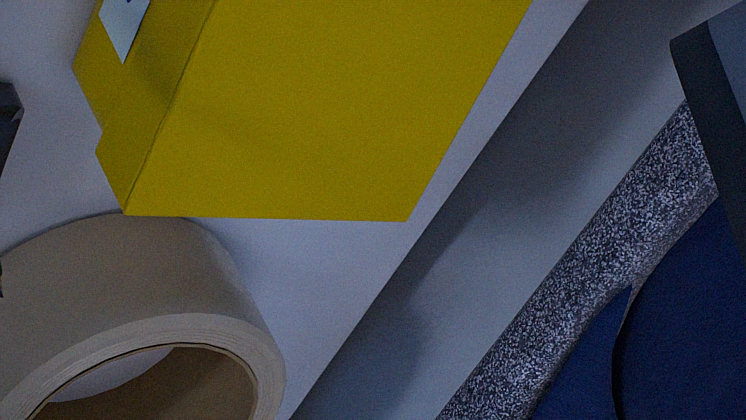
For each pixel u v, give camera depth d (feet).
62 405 1.645
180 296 1.420
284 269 1.656
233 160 1.237
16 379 1.377
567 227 1.681
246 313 1.470
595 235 1.597
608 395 1.650
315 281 1.693
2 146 1.304
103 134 1.261
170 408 1.636
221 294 1.459
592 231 1.602
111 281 1.413
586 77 1.686
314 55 1.195
